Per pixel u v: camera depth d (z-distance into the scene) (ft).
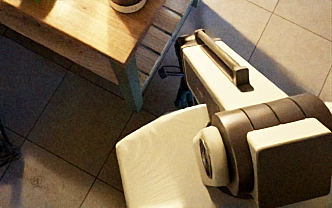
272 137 1.273
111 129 5.518
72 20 2.730
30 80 5.658
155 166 1.883
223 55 1.891
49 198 5.264
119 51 2.684
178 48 2.829
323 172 1.311
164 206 1.823
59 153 5.415
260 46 5.891
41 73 5.688
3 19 5.112
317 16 6.042
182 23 5.950
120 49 2.688
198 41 2.436
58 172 5.351
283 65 5.827
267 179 1.280
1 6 5.156
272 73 5.791
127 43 2.700
